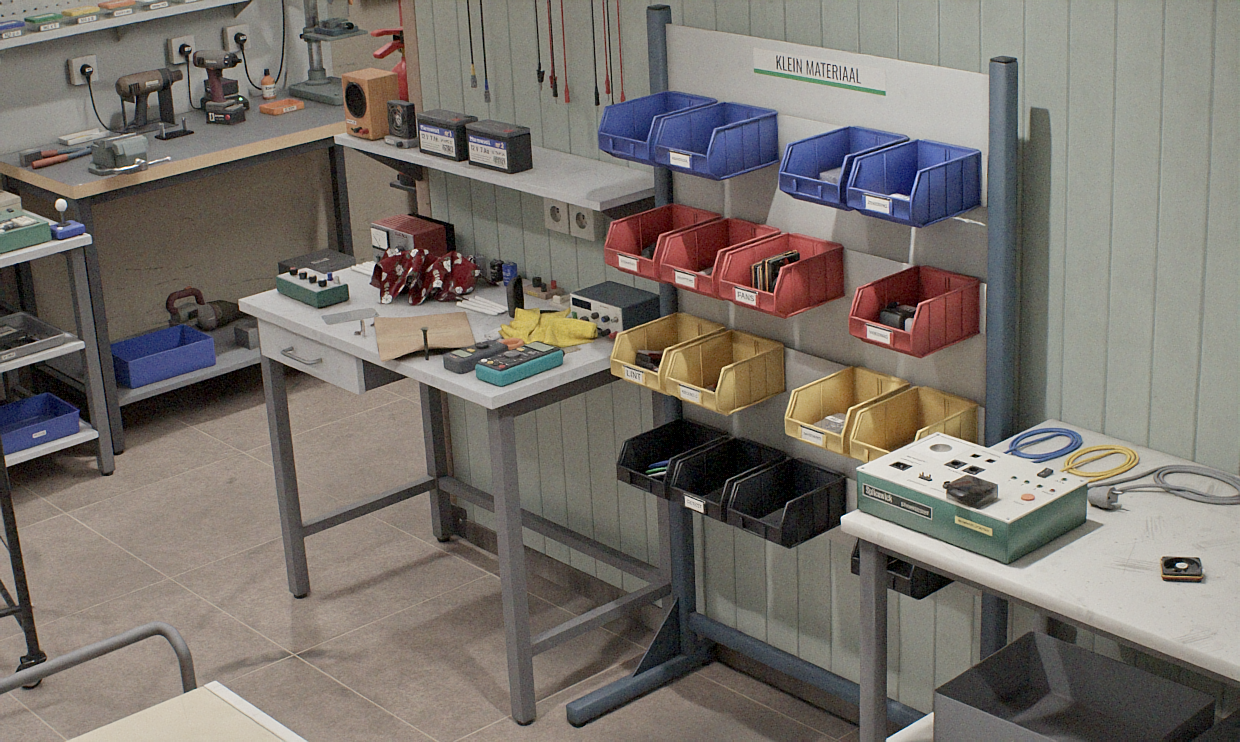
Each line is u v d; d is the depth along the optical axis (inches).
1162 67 128.93
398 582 199.72
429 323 176.68
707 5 159.76
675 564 175.61
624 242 160.11
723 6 158.39
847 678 169.26
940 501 124.73
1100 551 123.09
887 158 139.09
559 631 172.32
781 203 154.22
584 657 183.18
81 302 221.54
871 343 141.15
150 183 229.71
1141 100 130.91
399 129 183.89
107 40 244.82
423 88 192.45
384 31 193.09
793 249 153.47
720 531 176.77
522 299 176.37
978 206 138.11
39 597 199.76
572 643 185.86
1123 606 116.02
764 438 163.23
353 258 255.89
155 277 258.65
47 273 247.83
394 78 186.15
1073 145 136.22
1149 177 132.14
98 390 225.63
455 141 176.52
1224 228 128.69
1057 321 141.60
